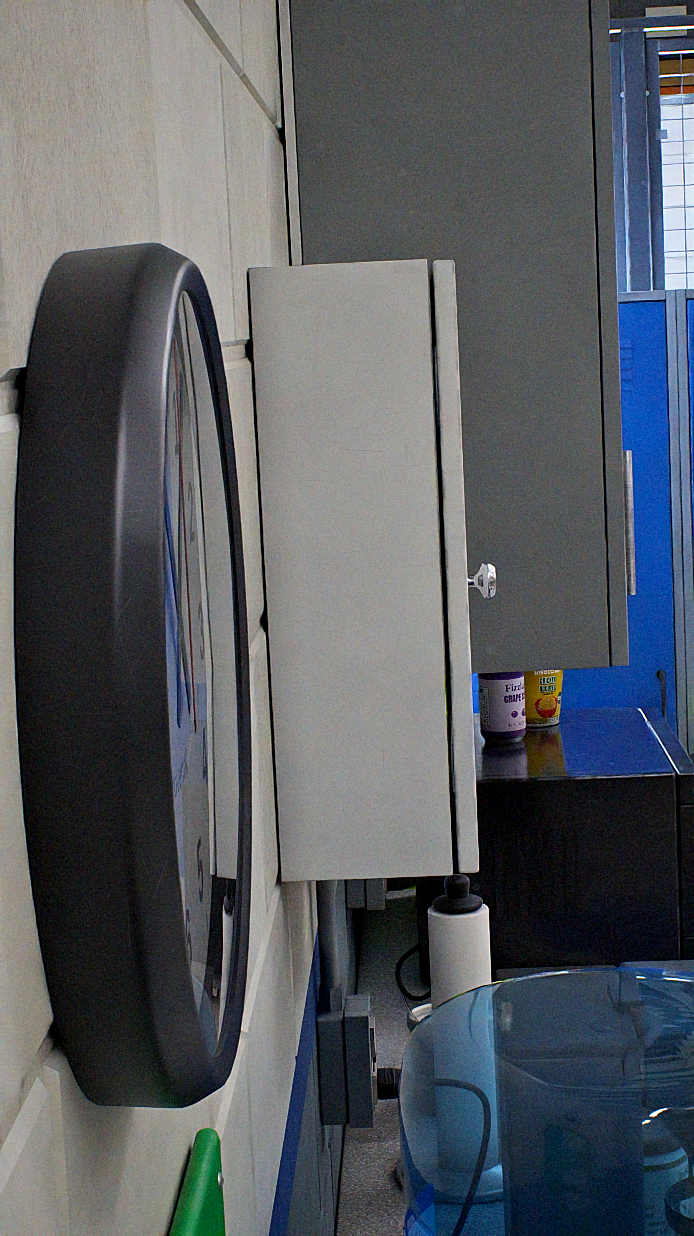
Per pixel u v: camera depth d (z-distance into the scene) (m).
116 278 0.684
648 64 4.819
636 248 4.864
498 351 2.083
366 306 1.536
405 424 1.547
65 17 0.760
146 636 0.616
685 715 4.451
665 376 4.355
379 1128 2.393
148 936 0.632
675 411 4.364
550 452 2.095
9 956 0.589
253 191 1.646
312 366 1.543
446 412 1.546
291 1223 1.577
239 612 0.900
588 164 2.055
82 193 0.781
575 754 2.965
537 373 2.085
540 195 2.061
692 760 3.168
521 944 2.860
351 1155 2.320
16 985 0.597
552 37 2.040
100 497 0.622
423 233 2.070
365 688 1.575
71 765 0.614
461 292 2.076
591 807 2.831
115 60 0.887
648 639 4.432
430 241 2.070
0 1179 0.572
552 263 2.070
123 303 0.668
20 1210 0.589
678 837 2.847
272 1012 1.486
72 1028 0.657
